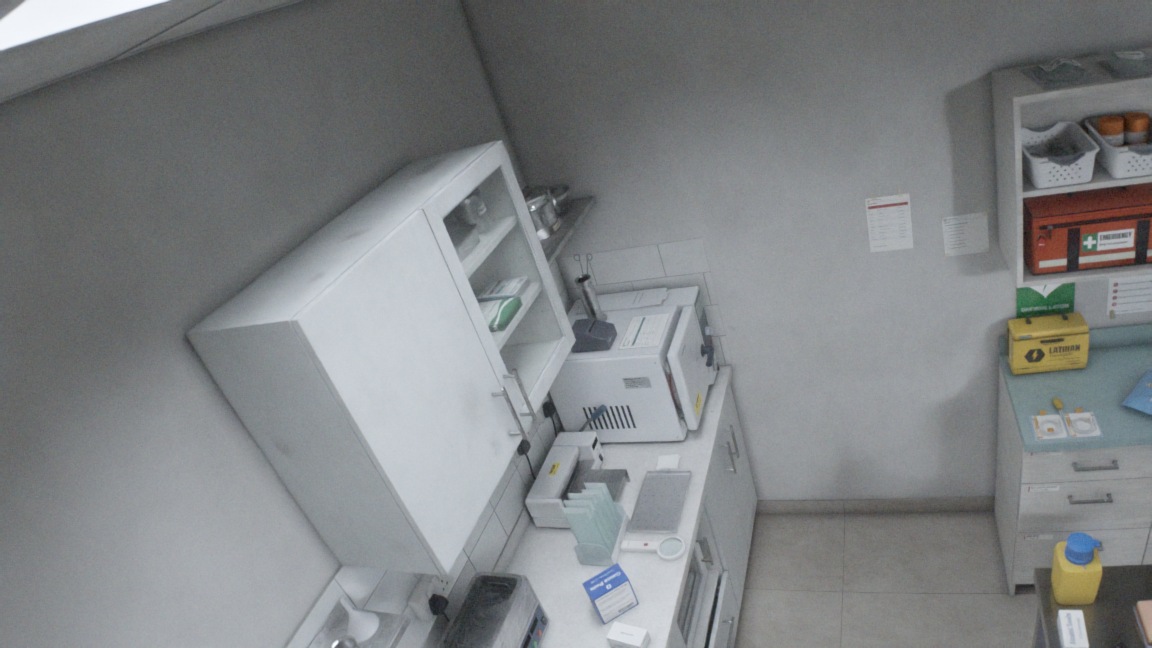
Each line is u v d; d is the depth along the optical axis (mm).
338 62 1770
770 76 2178
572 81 2396
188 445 1282
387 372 1369
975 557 2670
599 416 2496
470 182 1718
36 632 974
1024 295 2286
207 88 1391
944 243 2287
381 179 1894
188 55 1350
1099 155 1834
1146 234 1788
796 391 2819
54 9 527
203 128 1376
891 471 2890
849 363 2667
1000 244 2182
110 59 1169
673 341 2381
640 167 2497
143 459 1193
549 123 2512
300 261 1469
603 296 2808
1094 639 1472
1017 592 2471
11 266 1010
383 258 1391
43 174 1068
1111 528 2133
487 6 2338
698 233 2569
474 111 2378
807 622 2688
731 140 2336
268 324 1197
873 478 2942
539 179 2653
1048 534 2231
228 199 1424
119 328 1177
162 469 1225
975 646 2354
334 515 1486
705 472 2359
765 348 2752
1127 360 2177
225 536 1332
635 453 2560
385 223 1512
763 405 2911
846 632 2592
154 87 1275
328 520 1508
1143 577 1548
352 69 1819
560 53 2353
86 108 1144
